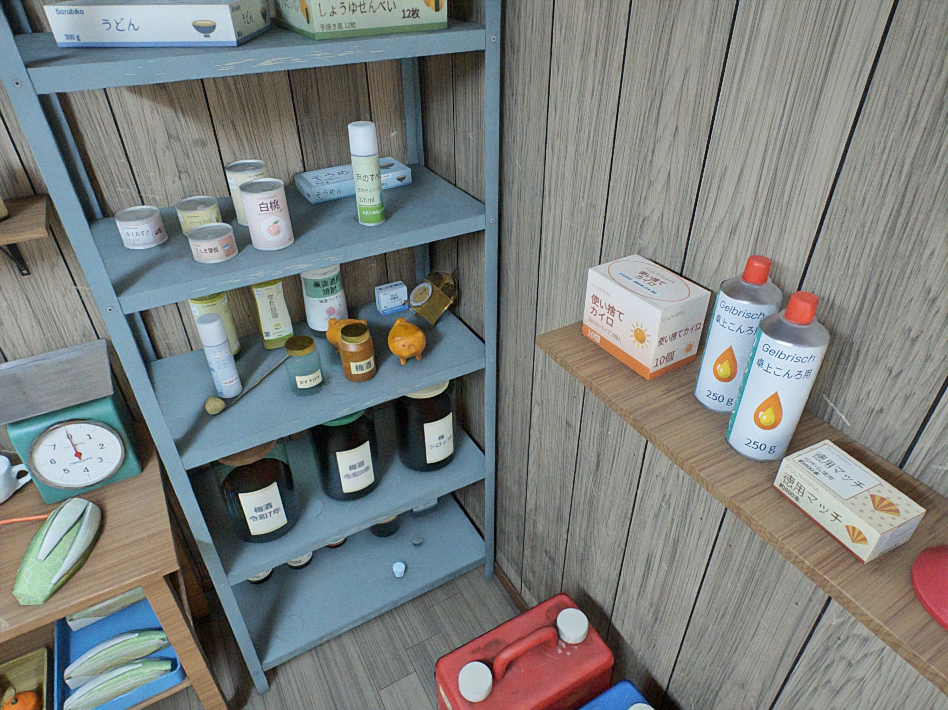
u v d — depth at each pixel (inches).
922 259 25.25
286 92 55.79
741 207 32.13
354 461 62.82
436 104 58.99
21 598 45.92
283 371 59.24
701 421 31.46
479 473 69.73
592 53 38.49
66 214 37.25
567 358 36.18
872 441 29.49
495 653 51.79
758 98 29.53
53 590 46.90
